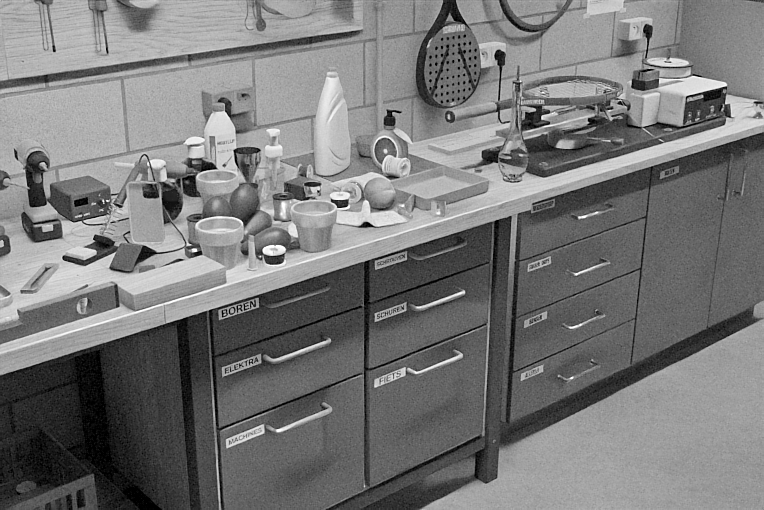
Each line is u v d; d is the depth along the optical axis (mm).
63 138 2642
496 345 2959
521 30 3569
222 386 2366
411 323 2713
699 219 3616
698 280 3731
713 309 3863
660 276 3560
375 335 2640
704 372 3773
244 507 2520
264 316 2386
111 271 2297
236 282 2242
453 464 3220
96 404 2834
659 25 4110
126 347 2652
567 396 3533
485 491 3089
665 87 3513
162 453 2639
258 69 2960
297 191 2725
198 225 2293
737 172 3689
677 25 4186
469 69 3390
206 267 2217
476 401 2986
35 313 1996
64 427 2890
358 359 2625
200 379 2311
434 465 2957
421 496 3065
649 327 3610
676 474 3174
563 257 3174
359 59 3185
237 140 2984
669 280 3605
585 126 3194
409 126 3401
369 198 2646
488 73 3566
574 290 3260
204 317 2269
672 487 3111
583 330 3356
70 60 2573
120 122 2731
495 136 3440
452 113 2923
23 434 2727
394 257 2602
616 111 3369
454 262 2752
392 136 2910
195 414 2330
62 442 2899
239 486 2489
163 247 2425
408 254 2630
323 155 2880
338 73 3149
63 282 2236
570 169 3150
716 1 4055
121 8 2619
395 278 2626
